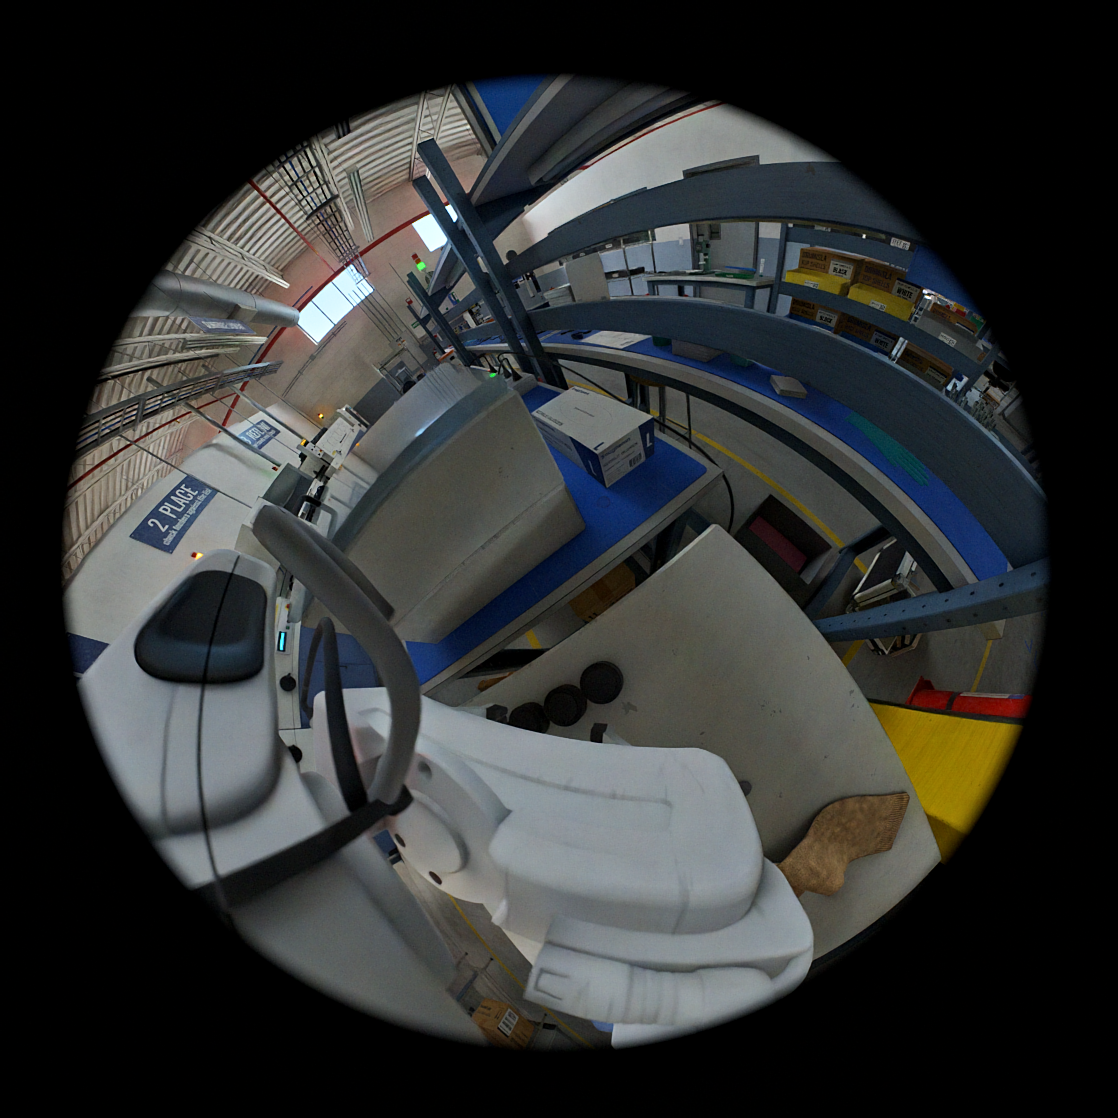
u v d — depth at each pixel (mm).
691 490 322
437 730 81
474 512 213
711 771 52
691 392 468
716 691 148
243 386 1443
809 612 645
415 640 324
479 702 219
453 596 295
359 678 1269
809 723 101
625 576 767
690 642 172
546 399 578
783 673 128
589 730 173
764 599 157
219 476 1029
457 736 79
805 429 250
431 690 366
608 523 353
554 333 837
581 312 470
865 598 491
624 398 1709
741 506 1036
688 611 182
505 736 87
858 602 533
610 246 1033
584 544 355
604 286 346
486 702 217
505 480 204
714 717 140
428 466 153
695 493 318
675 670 168
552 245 287
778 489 969
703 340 297
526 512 255
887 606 233
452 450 154
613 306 380
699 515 831
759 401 301
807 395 257
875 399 107
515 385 613
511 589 374
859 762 61
